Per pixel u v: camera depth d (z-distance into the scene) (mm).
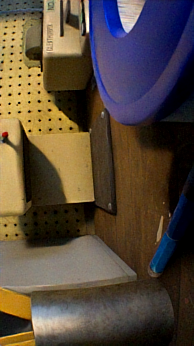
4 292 216
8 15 605
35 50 470
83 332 191
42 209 607
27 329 555
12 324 548
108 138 402
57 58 406
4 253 452
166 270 228
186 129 181
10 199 381
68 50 401
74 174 541
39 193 526
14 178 383
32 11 617
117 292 227
